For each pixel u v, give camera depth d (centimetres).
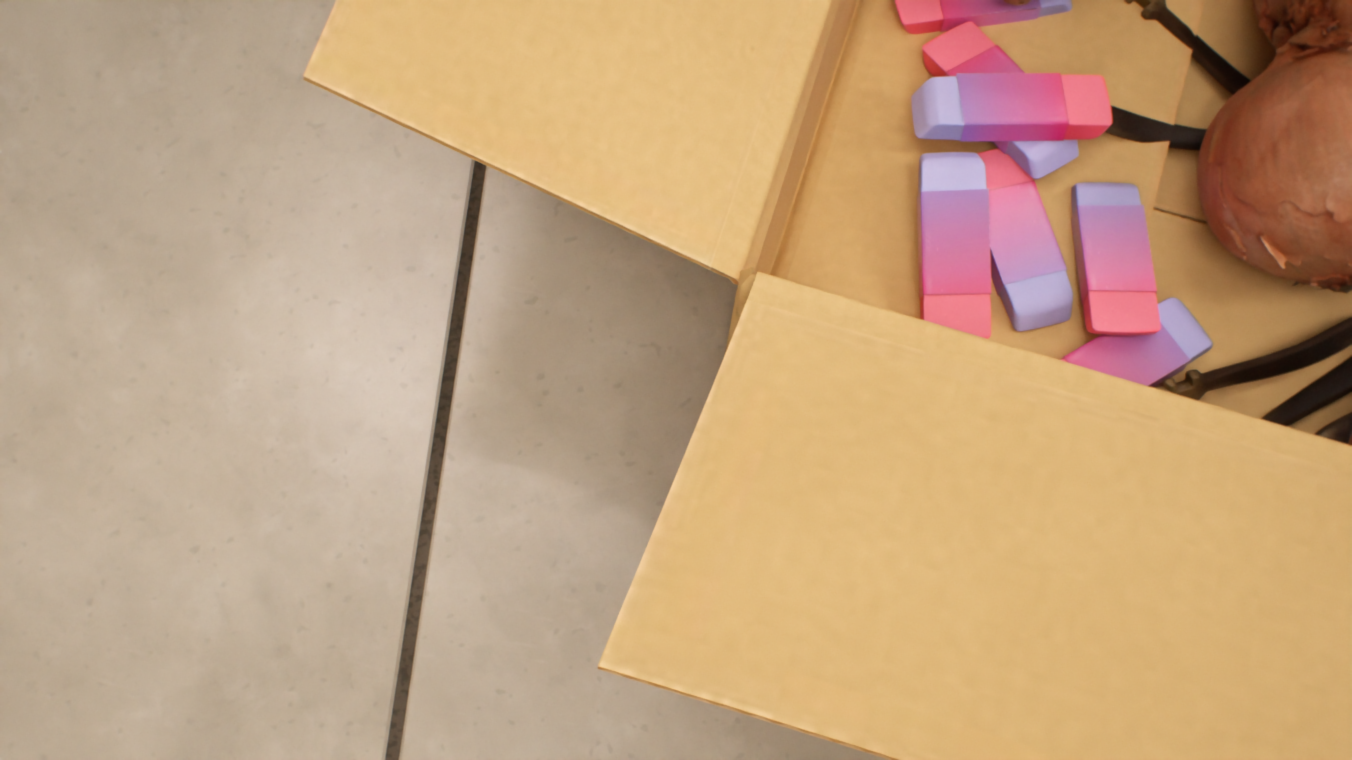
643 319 50.0
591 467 48.5
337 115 52.1
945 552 35.7
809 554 35.5
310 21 53.1
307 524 47.9
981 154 50.4
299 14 53.2
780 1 41.5
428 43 38.8
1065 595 35.4
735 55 40.8
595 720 46.2
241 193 51.2
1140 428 37.6
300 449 48.6
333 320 49.9
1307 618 35.5
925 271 48.7
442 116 38.5
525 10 39.6
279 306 50.0
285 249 50.6
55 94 52.2
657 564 35.2
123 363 49.4
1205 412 37.9
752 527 35.8
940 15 51.8
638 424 49.0
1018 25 52.5
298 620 47.0
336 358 49.5
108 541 47.7
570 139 39.2
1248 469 37.2
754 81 40.8
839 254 50.0
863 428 37.2
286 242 50.7
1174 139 51.1
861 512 36.1
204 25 53.0
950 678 34.2
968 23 51.9
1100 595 35.4
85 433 48.7
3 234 50.6
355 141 51.8
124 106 52.1
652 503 48.2
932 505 36.3
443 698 46.4
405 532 47.8
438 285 50.3
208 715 46.1
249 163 51.5
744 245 39.8
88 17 53.1
